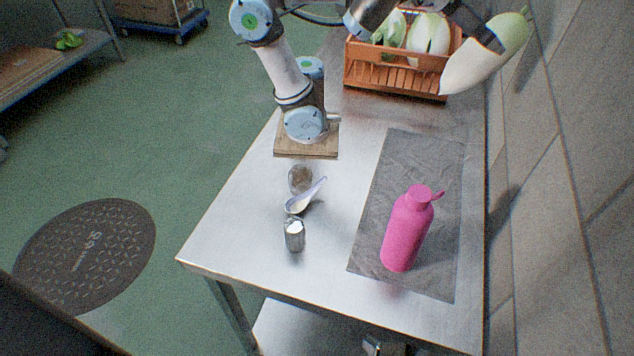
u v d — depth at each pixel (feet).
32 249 5.676
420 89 3.546
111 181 6.732
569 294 1.335
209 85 9.035
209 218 2.580
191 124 7.937
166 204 6.356
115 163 7.069
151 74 9.399
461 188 2.792
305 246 2.423
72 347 0.998
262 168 2.935
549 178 1.765
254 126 7.898
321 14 12.132
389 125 3.336
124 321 4.908
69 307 5.025
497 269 2.177
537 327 1.511
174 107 8.378
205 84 9.066
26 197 6.441
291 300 2.221
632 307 0.998
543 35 2.384
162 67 9.650
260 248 2.410
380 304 2.145
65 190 6.567
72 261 5.536
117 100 8.572
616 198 1.196
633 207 1.100
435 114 3.461
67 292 5.176
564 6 2.114
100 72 9.473
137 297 5.152
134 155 7.232
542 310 1.506
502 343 1.824
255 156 3.033
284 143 3.063
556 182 1.678
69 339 0.980
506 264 2.051
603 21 1.582
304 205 2.642
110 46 10.500
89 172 6.892
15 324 0.808
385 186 2.802
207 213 2.611
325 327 4.216
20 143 7.475
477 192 2.769
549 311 1.447
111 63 9.803
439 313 2.107
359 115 3.439
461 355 1.992
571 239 1.420
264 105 8.447
